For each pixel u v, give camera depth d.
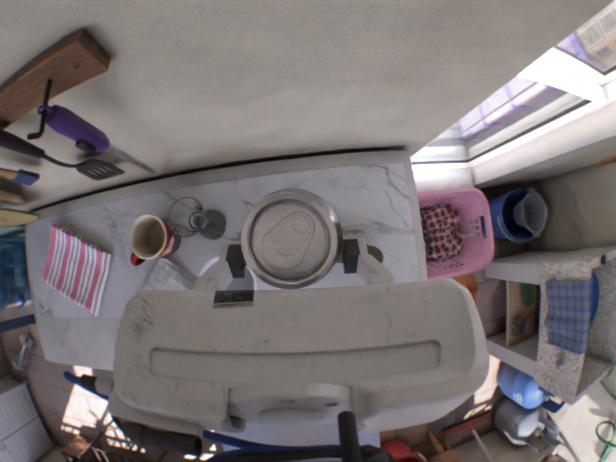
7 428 0.762
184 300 0.152
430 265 1.422
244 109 0.389
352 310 0.146
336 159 0.633
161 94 0.298
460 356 0.119
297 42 0.252
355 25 0.230
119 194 0.602
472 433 1.480
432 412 0.111
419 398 0.101
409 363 0.125
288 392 0.103
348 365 0.127
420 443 1.459
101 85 0.235
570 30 0.163
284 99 0.378
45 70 0.148
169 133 0.415
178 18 0.181
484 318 1.512
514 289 1.303
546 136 0.817
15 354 1.169
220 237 0.612
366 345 0.131
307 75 0.321
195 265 0.606
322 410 0.118
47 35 0.122
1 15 0.056
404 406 0.099
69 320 0.578
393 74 0.330
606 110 0.478
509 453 1.161
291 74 0.315
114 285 0.591
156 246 0.594
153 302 0.151
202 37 0.217
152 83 0.269
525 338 1.298
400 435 1.455
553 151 0.798
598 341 0.858
